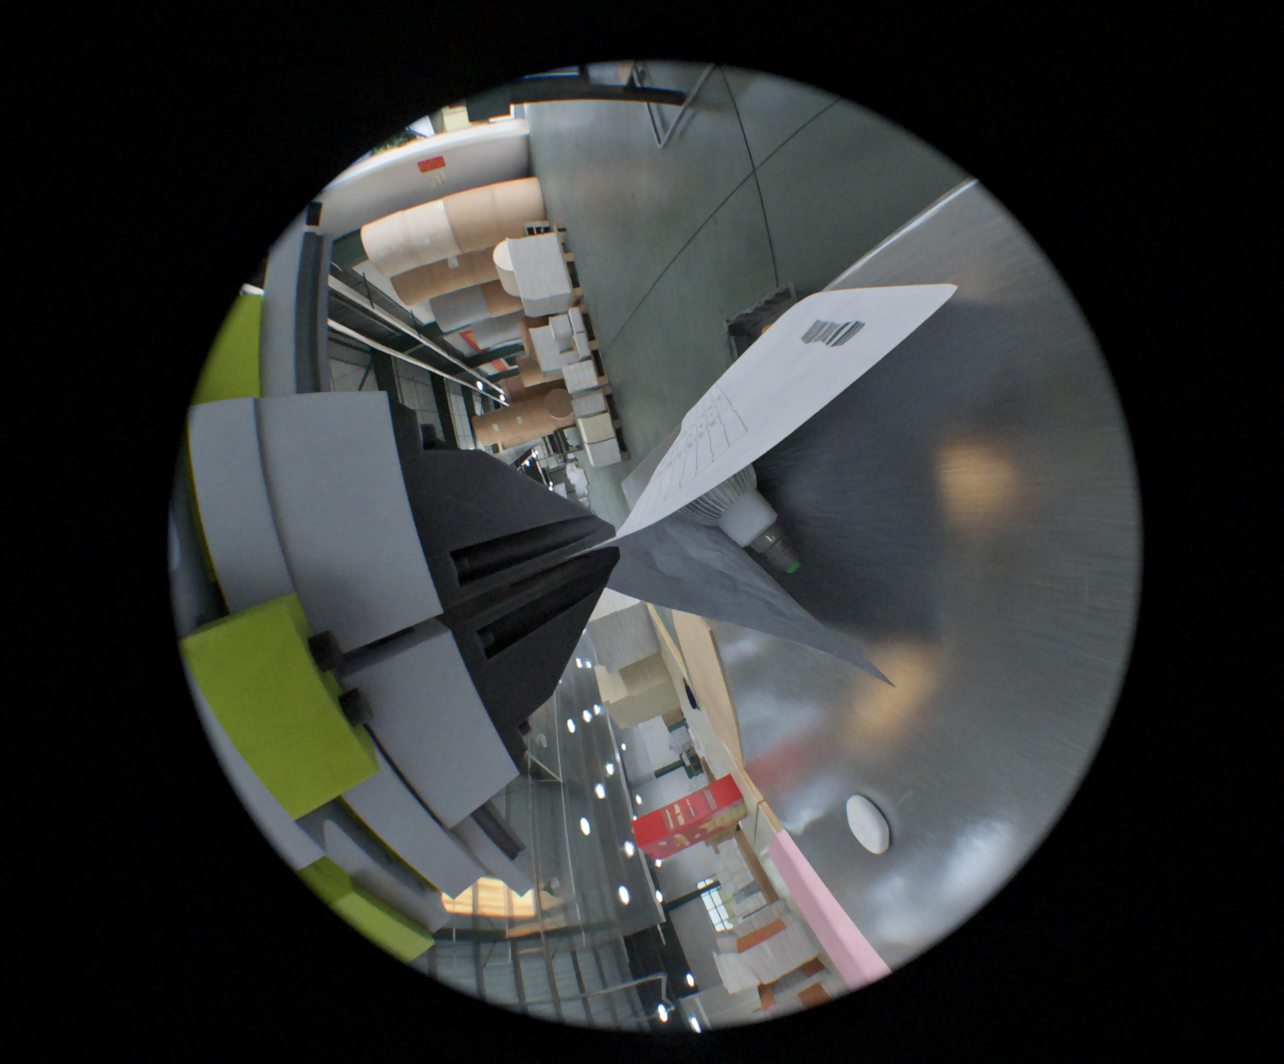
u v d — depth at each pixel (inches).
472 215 118.73
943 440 2.91
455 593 2.02
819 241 24.45
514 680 2.44
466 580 2.24
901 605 4.35
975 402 2.37
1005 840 2.39
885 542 4.33
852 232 20.68
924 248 2.01
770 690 11.23
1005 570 2.58
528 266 115.72
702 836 40.24
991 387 2.13
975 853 2.96
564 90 18.64
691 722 75.43
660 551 5.97
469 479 2.14
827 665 6.98
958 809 3.52
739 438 3.28
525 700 2.52
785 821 15.32
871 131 11.68
